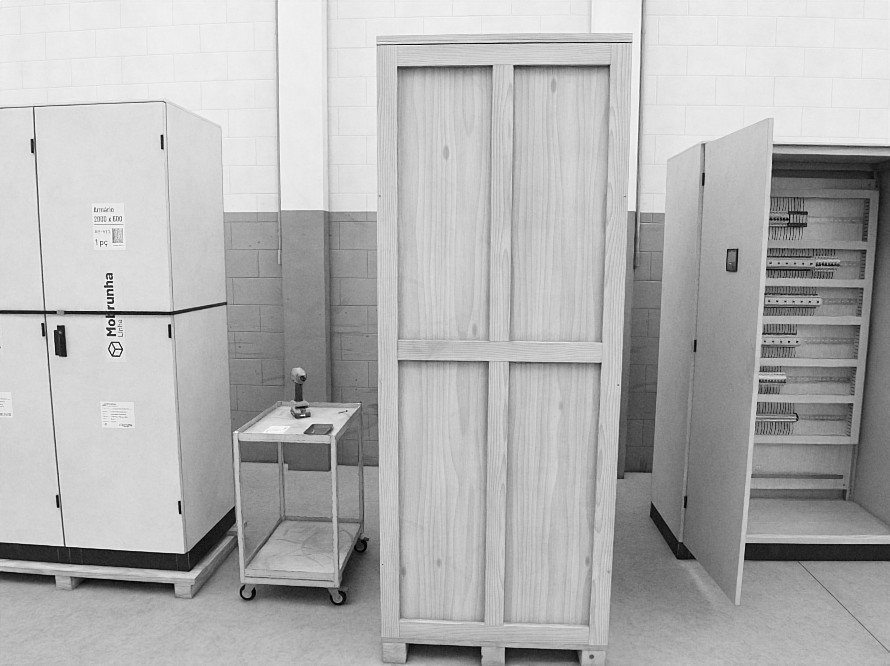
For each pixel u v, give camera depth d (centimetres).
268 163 448.8
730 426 269.5
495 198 216.2
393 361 225.6
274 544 308.6
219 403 322.5
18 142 265.7
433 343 223.8
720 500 278.1
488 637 236.7
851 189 343.1
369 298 456.5
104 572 286.4
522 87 213.0
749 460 253.9
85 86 450.0
